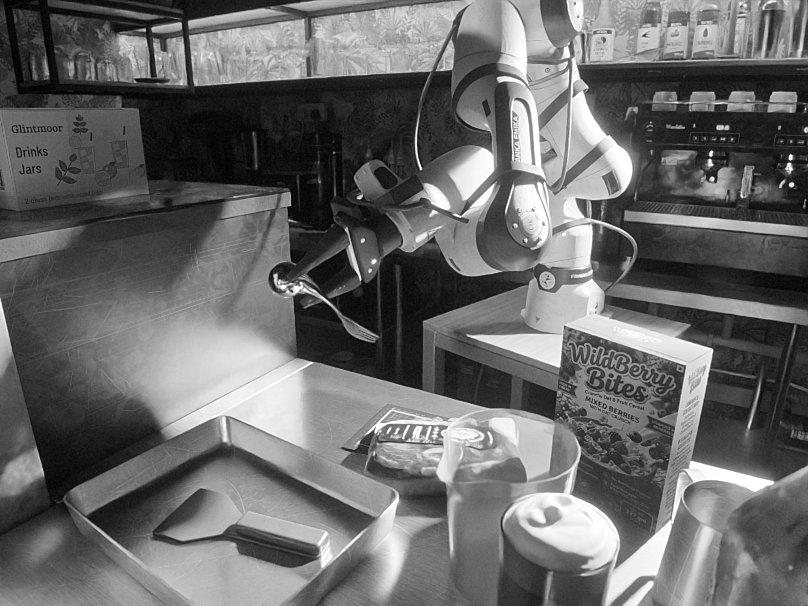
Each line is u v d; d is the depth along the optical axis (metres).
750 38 1.809
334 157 2.578
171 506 0.608
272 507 0.609
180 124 3.347
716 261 1.612
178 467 0.674
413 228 0.702
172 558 0.533
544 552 0.333
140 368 0.732
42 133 0.715
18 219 0.642
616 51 2.034
